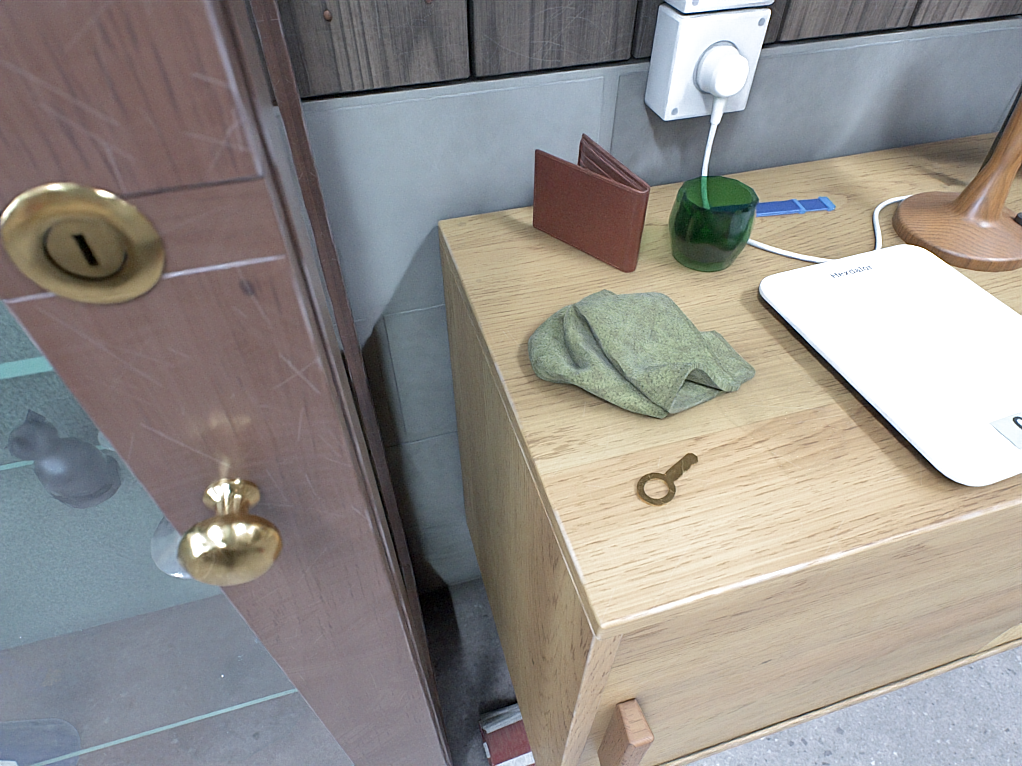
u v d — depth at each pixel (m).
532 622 0.554
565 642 0.429
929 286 0.501
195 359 0.187
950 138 0.731
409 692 0.433
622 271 0.546
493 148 0.578
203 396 0.197
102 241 0.153
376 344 0.708
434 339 0.725
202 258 0.165
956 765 0.965
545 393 0.447
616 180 0.528
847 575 0.424
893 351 0.449
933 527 0.371
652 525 0.372
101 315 0.168
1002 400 0.416
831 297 0.492
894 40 0.619
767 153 0.671
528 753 0.916
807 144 0.678
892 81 0.651
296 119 0.465
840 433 0.420
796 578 0.363
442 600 1.153
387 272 0.642
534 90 0.551
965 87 0.684
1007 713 1.016
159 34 0.128
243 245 0.165
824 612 0.476
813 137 0.673
